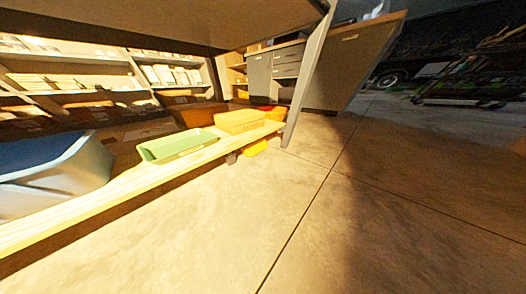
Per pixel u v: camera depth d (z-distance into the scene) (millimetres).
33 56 887
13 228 195
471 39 2994
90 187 250
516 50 1400
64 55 914
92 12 259
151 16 280
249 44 504
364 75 1033
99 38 437
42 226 197
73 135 325
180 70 1506
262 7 260
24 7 236
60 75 1141
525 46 1196
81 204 232
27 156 293
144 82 1314
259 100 2028
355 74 1051
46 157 312
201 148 415
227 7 257
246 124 525
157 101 1545
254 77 1813
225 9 263
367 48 921
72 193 234
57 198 223
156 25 322
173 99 1625
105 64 1268
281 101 1821
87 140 272
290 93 1635
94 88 1121
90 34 421
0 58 912
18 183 178
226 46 519
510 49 1335
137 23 309
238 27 349
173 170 317
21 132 965
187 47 624
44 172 188
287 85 2015
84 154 258
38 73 1065
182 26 332
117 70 1361
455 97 1616
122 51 1141
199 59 1658
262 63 1588
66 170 209
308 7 266
